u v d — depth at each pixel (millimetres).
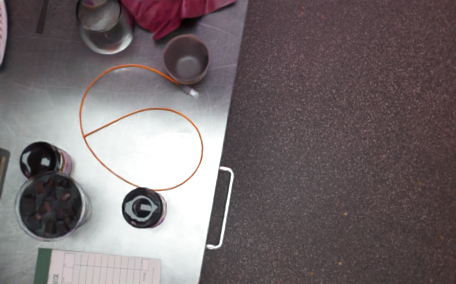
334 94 1905
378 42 1932
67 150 985
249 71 1913
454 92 1910
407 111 1899
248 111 1894
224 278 1816
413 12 1948
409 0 1954
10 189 975
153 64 1008
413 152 1879
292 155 1874
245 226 1840
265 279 1817
